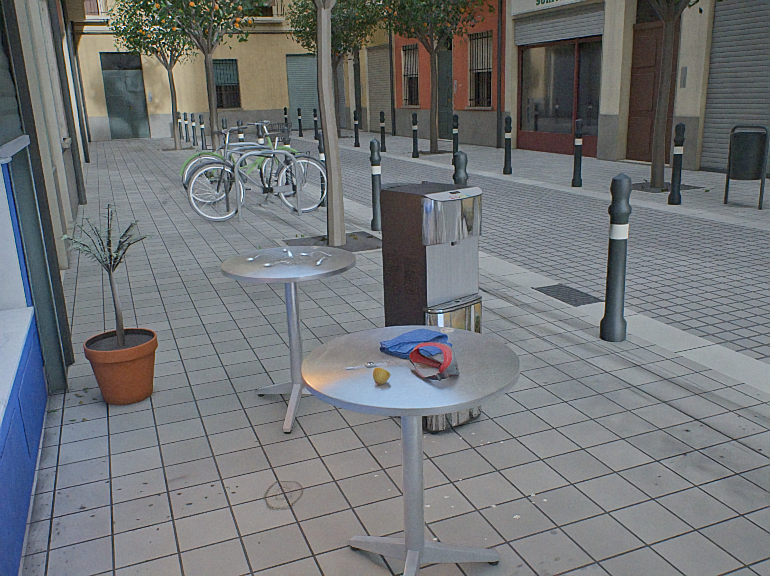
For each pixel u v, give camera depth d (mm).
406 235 2887
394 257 2977
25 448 2691
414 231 2844
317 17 6290
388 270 3027
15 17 3503
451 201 2774
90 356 3338
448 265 2913
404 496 2040
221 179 8201
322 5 6230
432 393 1725
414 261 2881
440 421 2998
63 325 3910
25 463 2607
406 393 1730
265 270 2982
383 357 1967
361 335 2150
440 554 2116
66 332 3928
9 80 3102
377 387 1770
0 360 2737
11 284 3386
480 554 2164
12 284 3388
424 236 2803
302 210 8692
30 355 3125
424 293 2873
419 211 2796
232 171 8274
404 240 2904
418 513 2039
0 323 3195
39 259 3457
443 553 2119
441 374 1760
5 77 2996
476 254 3010
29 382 2983
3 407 2323
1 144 2513
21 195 3361
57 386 3633
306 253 3238
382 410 1663
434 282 2879
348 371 1878
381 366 1904
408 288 2946
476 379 1798
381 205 2975
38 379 3274
